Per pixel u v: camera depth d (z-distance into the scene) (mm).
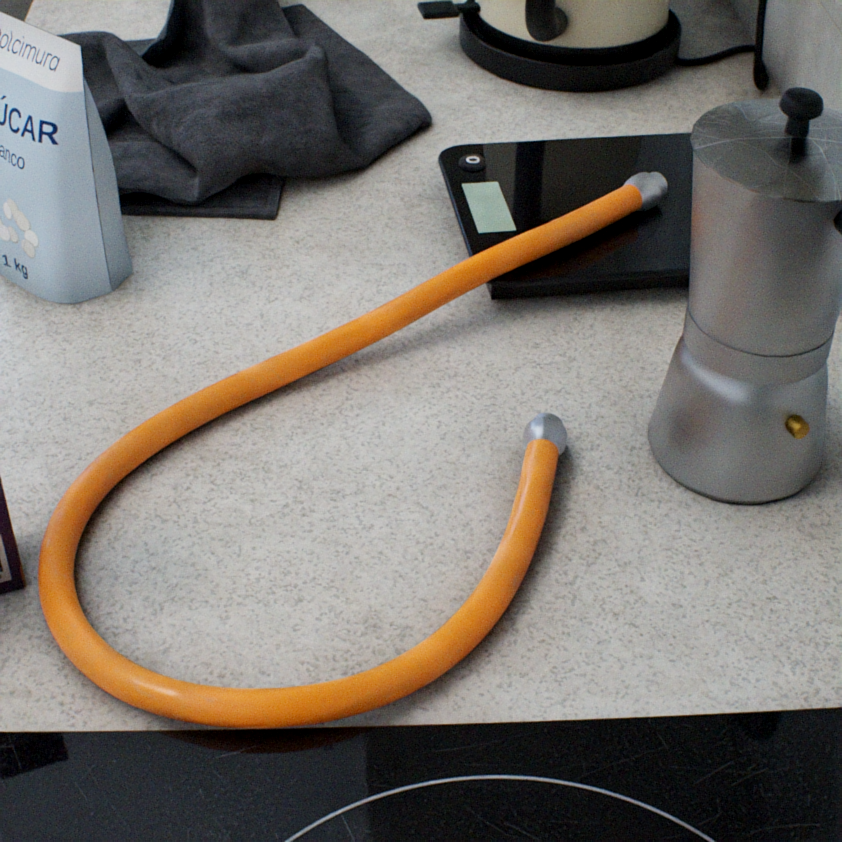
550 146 979
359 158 990
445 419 789
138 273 893
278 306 868
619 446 774
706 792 592
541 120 1058
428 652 634
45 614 656
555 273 859
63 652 653
